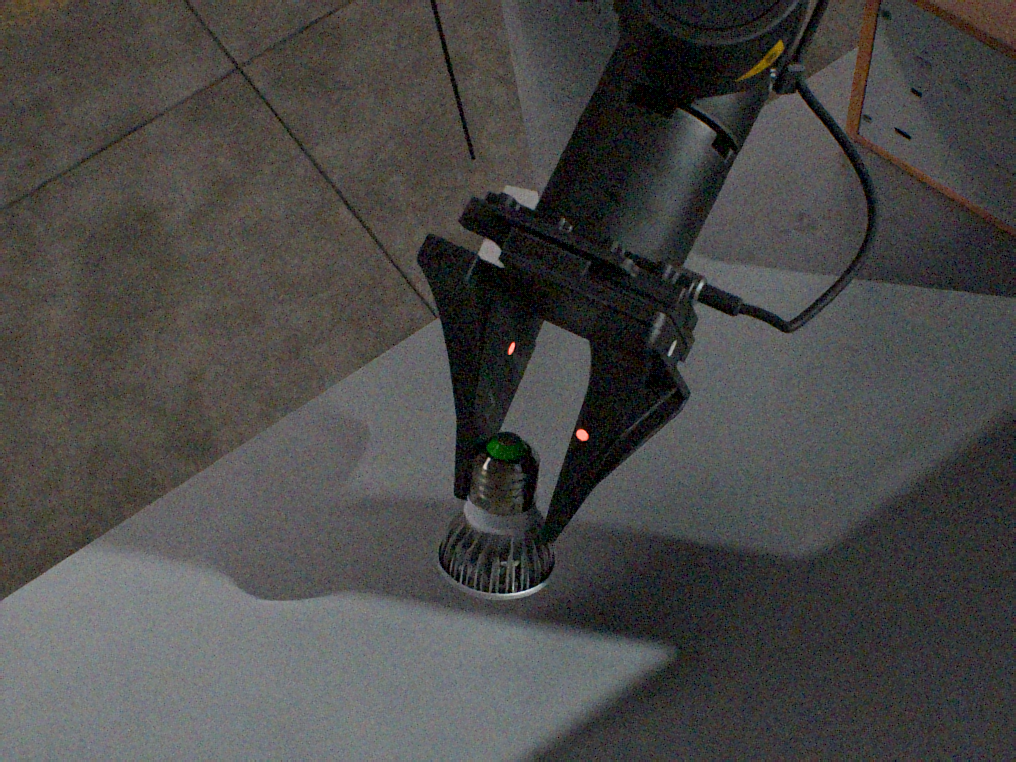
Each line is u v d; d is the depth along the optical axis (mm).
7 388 1706
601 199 451
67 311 1742
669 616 572
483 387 492
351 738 565
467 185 1757
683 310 469
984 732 540
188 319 1719
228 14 1911
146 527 612
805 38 486
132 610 597
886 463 589
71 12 1942
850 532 578
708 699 556
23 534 1623
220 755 568
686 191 457
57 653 593
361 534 601
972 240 628
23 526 1628
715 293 466
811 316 465
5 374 1714
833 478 589
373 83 1837
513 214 434
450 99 1814
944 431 592
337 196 1771
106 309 1737
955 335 609
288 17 1898
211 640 588
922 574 568
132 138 1842
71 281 1760
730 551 580
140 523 614
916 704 547
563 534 591
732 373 613
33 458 1663
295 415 627
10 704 586
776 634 564
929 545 572
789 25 401
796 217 642
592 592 579
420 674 573
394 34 1867
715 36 386
